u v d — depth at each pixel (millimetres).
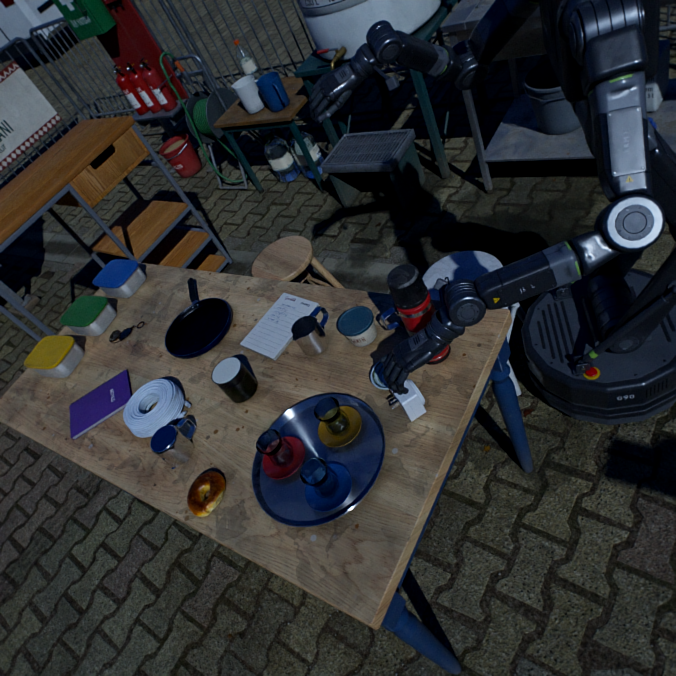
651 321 1542
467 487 1863
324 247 3075
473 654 1547
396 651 1628
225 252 3283
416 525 1044
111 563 2248
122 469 1446
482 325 1283
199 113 3635
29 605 2276
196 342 1659
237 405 1430
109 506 2453
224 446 1357
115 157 2643
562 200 2566
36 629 2184
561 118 2481
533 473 1806
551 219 2518
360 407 1261
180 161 4267
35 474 2793
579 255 927
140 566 2184
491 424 1977
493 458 1892
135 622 2033
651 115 2394
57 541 2441
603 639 1453
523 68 3454
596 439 1796
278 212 3503
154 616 2015
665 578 1485
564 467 1781
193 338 1677
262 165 4022
